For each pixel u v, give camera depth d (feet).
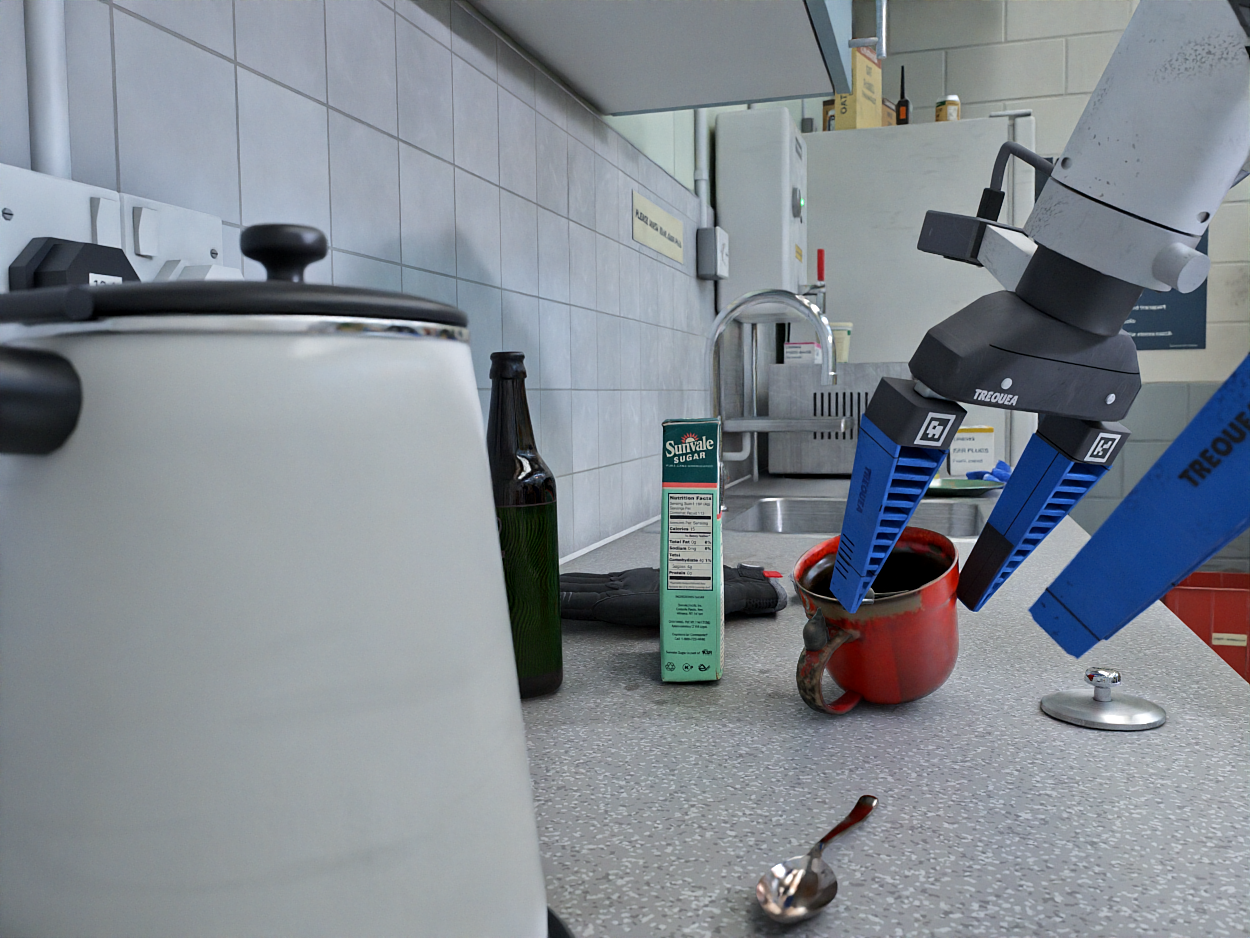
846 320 9.006
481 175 3.198
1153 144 1.489
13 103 1.577
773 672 2.340
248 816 0.725
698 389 6.139
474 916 0.825
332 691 0.753
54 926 0.722
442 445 0.844
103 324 0.737
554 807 1.587
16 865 0.738
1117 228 1.540
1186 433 0.979
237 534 0.734
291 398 0.754
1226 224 12.704
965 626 2.776
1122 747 1.822
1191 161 1.483
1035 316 1.628
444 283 2.962
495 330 3.307
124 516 0.727
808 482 7.324
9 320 0.753
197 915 0.715
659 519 5.249
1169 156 1.486
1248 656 11.824
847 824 1.453
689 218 5.889
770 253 6.427
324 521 0.758
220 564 0.730
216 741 0.723
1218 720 1.964
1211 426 0.961
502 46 3.346
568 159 3.951
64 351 0.749
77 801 0.722
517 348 3.481
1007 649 2.523
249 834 0.725
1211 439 0.963
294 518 0.748
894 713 2.031
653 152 5.245
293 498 0.749
